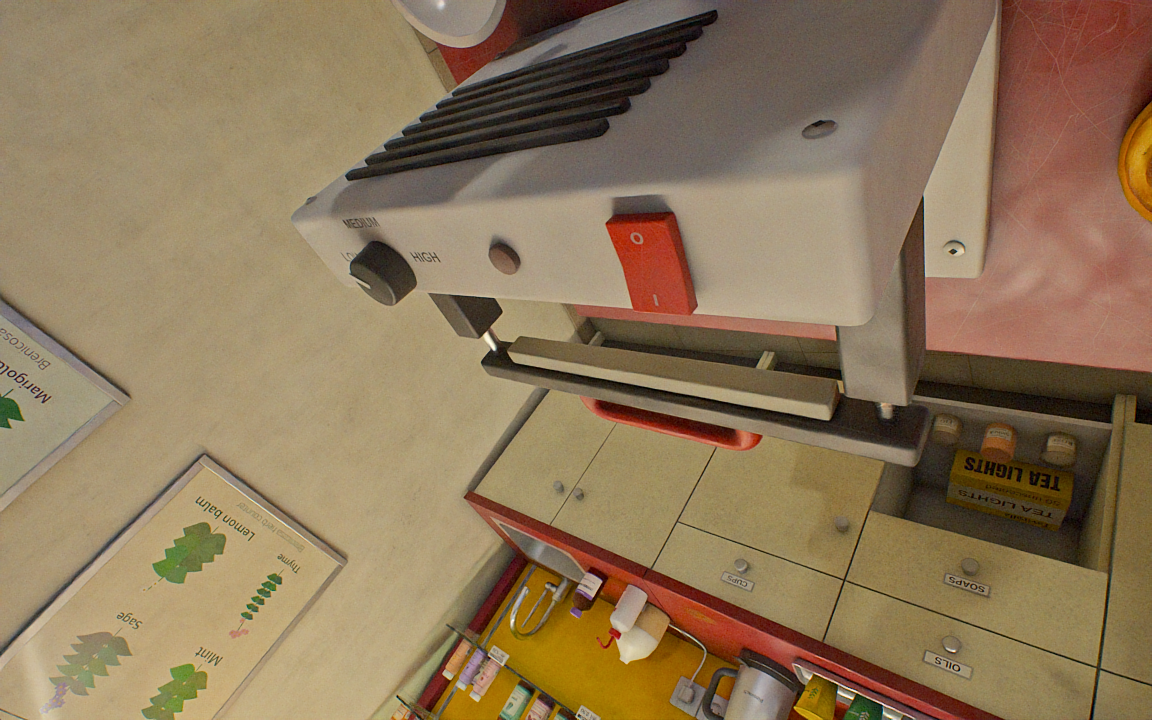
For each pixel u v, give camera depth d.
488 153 0.232
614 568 1.535
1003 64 0.277
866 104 0.136
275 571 1.488
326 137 1.435
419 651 1.918
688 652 1.706
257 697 1.509
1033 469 1.467
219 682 1.417
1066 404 1.401
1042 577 1.118
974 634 1.100
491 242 0.221
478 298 0.397
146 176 1.165
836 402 0.274
